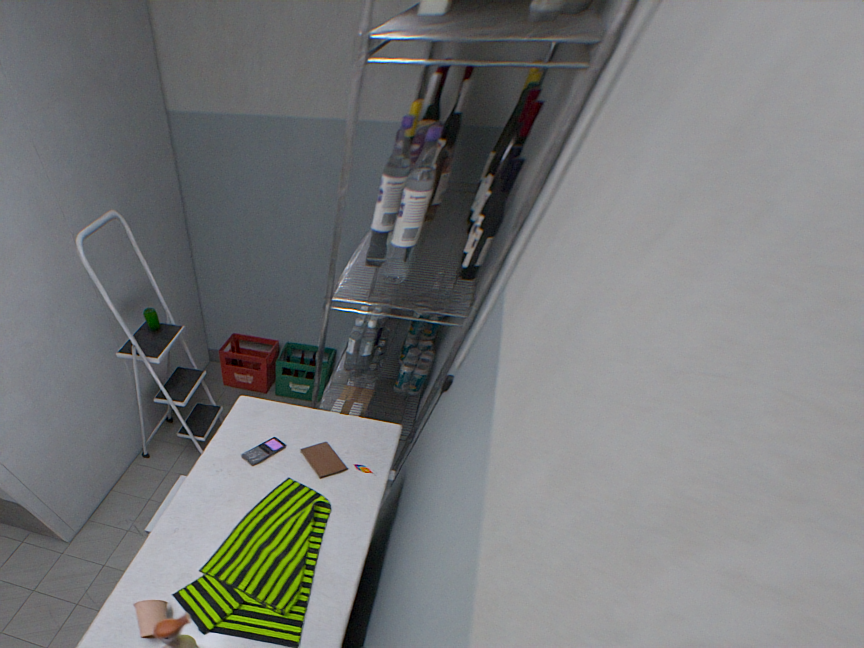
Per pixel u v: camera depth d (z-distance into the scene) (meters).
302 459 0.971
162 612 0.702
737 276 0.203
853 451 0.130
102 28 1.212
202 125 1.576
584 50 0.763
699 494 0.181
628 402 0.256
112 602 0.769
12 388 1.323
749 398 0.173
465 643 0.377
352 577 0.789
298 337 2.311
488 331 0.755
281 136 1.533
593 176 0.469
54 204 1.251
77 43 1.155
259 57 1.365
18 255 1.195
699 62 0.315
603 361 0.304
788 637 0.130
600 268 0.365
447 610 0.456
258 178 1.677
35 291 1.287
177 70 1.456
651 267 0.283
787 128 0.203
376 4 1.195
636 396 0.250
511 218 0.931
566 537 0.273
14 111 1.057
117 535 1.904
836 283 0.153
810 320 0.158
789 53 0.220
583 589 0.238
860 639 0.113
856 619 0.116
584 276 0.395
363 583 1.372
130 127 1.431
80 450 1.742
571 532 0.269
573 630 0.234
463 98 1.021
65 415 1.590
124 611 0.758
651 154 0.342
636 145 0.379
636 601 0.196
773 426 0.159
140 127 1.474
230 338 2.365
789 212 0.185
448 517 0.587
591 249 0.401
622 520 0.225
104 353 1.686
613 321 0.310
